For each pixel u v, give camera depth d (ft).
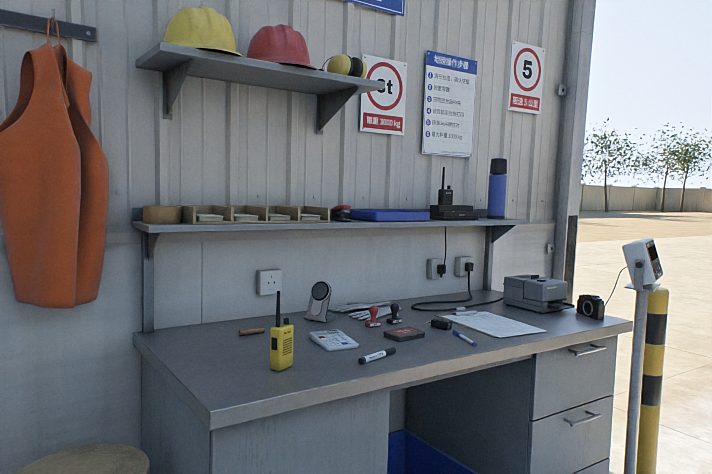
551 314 6.704
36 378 4.984
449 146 7.622
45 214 4.486
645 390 8.000
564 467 6.203
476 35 7.722
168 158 5.469
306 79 5.446
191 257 5.678
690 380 13.296
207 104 5.670
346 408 4.348
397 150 7.173
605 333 6.193
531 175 8.747
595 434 6.513
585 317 6.606
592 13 8.793
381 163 7.042
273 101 6.091
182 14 4.827
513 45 8.164
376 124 6.862
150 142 5.384
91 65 5.033
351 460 4.429
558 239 9.108
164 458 4.732
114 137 5.196
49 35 4.830
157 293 5.516
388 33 6.905
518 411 5.934
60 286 4.478
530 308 6.800
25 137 4.409
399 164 7.215
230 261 5.929
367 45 6.740
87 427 5.271
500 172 7.596
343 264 6.793
